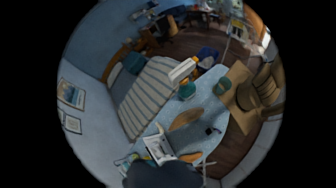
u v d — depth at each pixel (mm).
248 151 411
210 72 363
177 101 376
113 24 851
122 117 914
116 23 895
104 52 1156
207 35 1571
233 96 277
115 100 1262
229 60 1159
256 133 485
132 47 1552
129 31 1351
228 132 811
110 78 1372
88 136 275
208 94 334
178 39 1846
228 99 285
